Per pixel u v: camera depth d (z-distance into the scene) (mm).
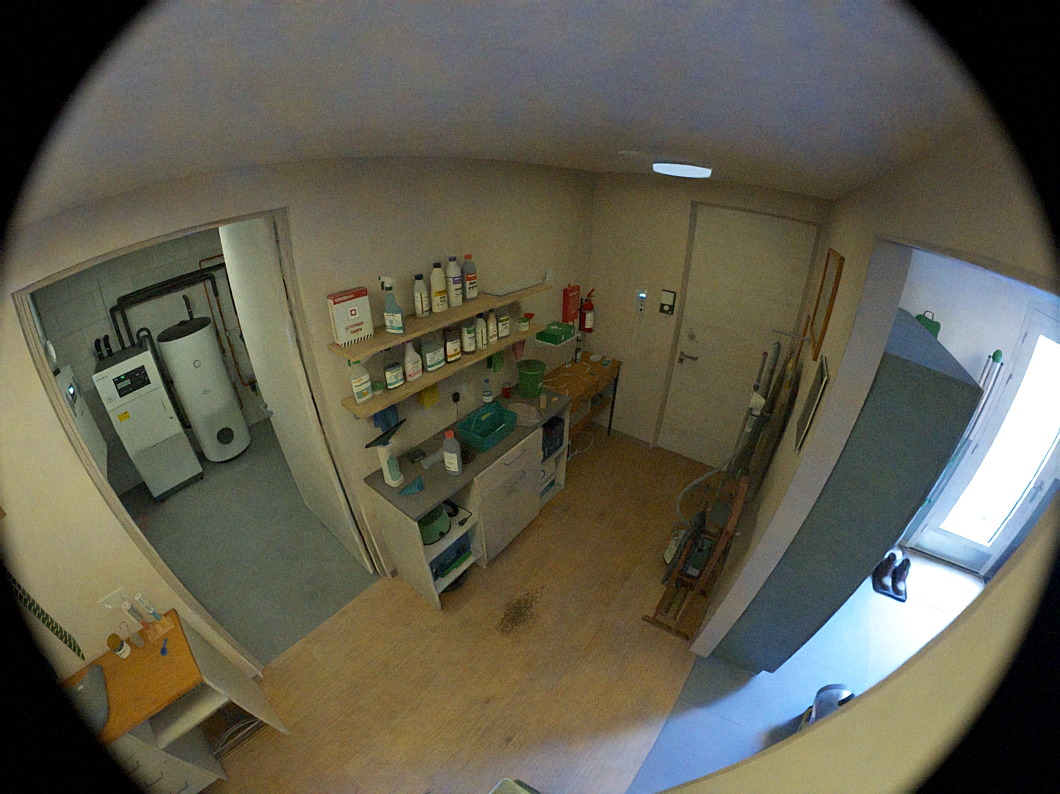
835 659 1707
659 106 648
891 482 1014
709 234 2675
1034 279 149
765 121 599
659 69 432
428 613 2218
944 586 1898
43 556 658
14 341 526
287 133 719
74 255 650
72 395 1731
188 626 1212
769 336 2704
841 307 1182
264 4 181
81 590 796
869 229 876
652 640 2047
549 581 2465
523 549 2708
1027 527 1464
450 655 1975
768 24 229
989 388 1590
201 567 2256
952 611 1683
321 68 375
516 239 2438
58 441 720
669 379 3396
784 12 197
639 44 351
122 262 2306
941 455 862
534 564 2590
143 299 2537
